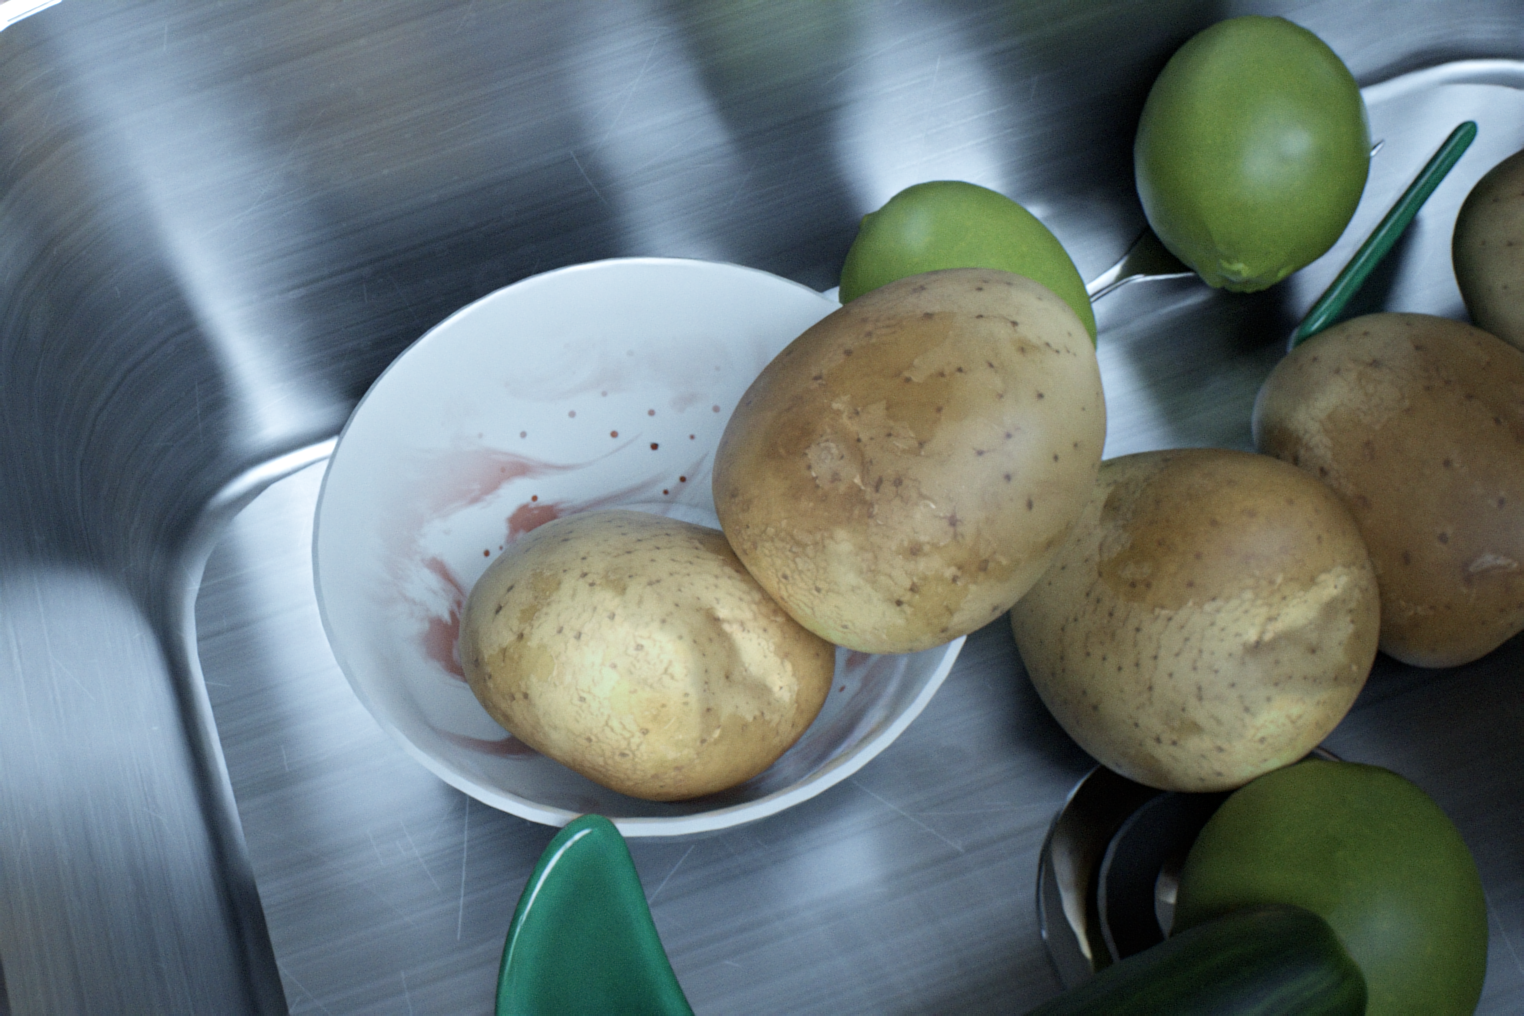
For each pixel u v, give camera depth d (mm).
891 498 350
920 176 507
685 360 471
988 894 416
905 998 406
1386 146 514
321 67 428
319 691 478
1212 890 363
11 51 400
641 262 457
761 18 451
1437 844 348
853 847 428
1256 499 373
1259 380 479
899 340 363
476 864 443
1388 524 395
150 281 461
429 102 444
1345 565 371
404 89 439
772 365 389
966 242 437
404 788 458
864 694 421
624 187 481
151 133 430
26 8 396
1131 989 334
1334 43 510
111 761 384
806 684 390
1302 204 450
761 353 459
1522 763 408
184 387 488
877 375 362
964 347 354
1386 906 341
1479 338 414
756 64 461
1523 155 448
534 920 366
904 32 466
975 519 345
